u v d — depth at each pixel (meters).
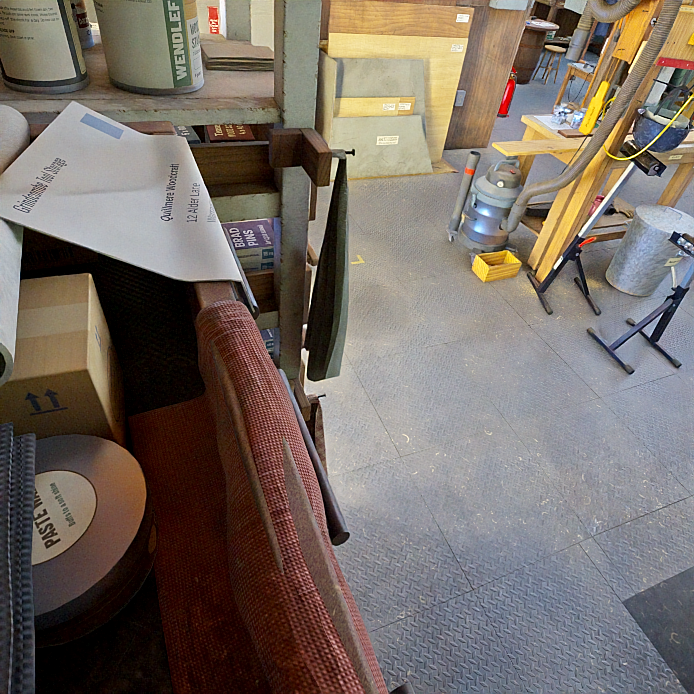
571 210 2.946
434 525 1.941
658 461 2.303
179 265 0.289
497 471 2.161
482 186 3.135
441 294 3.086
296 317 0.804
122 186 0.328
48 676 0.198
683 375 2.775
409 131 4.033
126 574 0.205
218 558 0.235
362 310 2.881
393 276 3.172
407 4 3.575
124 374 0.316
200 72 0.582
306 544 0.178
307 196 0.656
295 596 0.164
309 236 3.414
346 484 2.031
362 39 3.612
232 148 0.619
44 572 0.186
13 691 0.125
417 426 2.295
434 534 1.914
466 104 4.620
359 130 3.860
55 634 0.194
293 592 0.165
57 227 0.255
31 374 0.206
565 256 2.978
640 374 2.741
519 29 4.307
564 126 3.075
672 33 2.253
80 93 0.532
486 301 3.085
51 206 0.267
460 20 3.797
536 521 2.004
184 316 0.363
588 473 2.208
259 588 0.170
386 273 3.188
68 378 0.211
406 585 1.761
